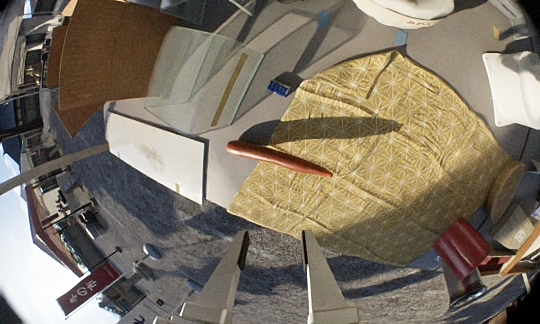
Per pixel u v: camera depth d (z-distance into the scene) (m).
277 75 0.251
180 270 2.369
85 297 1.077
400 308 1.082
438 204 0.212
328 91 0.231
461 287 0.109
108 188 2.378
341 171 0.263
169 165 0.400
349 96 0.223
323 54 0.216
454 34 0.120
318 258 0.096
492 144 0.141
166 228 1.872
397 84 0.192
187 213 1.558
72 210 2.821
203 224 1.517
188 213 1.549
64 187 3.166
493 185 0.146
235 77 0.223
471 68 0.128
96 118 1.817
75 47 0.127
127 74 0.248
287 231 0.341
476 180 0.169
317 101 0.243
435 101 0.175
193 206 1.469
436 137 0.190
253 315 2.216
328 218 0.299
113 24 0.163
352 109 0.228
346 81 0.214
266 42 0.237
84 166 2.796
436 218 0.219
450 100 0.163
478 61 0.115
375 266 1.026
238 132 0.307
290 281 1.418
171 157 0.387
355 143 0.240
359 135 0.236
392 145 0.222
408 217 0.233
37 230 1.590
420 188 0.220
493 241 0.154
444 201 0.206
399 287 1.008
